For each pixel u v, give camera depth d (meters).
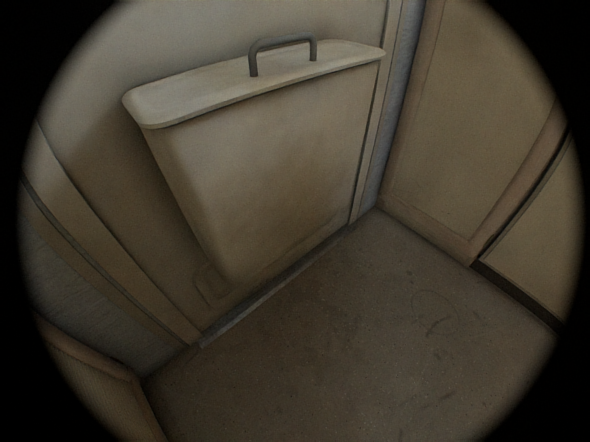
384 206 0.959
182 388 0.569
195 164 0.248
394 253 0.838
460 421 0.505
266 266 0.694
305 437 0.505
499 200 0.597
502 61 0.445
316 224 0.514
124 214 0.337
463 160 0.628
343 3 0.377
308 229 0.502
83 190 0.280
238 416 0.533
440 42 0.522
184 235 0.436
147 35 0.238
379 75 0.538
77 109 0.231
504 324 0.659
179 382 0.578
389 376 0.589
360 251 0.845
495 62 0.457
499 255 0.661
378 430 0.510
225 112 0.238
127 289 0.398
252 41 0.323
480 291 0.735
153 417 0.441
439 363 0.602
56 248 0.281
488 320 0.671
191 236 0.448
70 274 0.315
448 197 0.716
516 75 0.437
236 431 0.511
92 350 0.395
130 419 0.371
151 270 0.426
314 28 0.373
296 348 0.640
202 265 0.511
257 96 0.251
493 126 0.529
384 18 0.458
